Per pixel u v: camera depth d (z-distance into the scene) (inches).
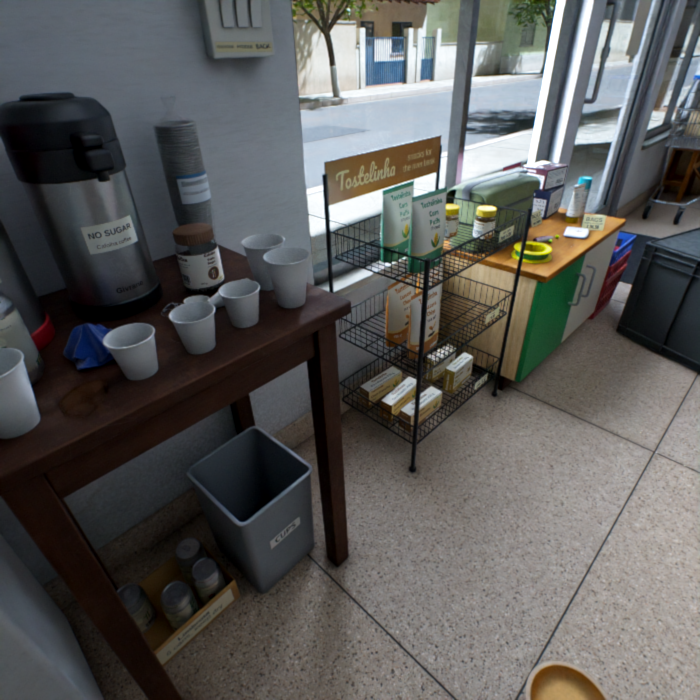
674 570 43.62
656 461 54.98
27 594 30.48
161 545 47.57
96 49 28.56
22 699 25.55
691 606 40.80
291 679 37.01
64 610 42.24
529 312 58.19
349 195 47.56
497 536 47.23
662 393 65.53
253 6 32.99
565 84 79.15
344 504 40.77
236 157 38.15
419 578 43.74
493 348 64.69
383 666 37.59
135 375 22.47
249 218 41.33
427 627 40.01
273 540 40.08
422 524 48.70
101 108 24.02
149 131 32.56
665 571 43.57
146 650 28.92
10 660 24.03
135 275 27.69
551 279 57.00
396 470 55.07
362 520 49.35
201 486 39.15
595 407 63.46
